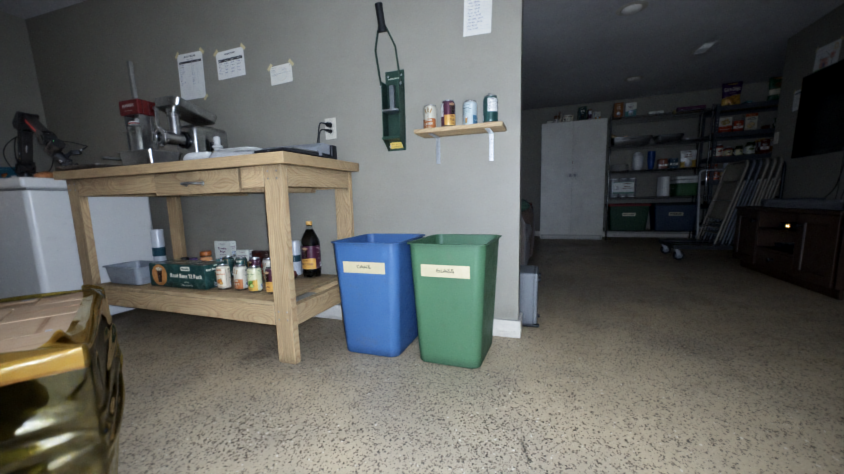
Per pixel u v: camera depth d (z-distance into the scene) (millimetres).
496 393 1286
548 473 907
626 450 981
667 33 3280
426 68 1766
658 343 1667
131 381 1453
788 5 2914
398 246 1518
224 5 2136
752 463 933
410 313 1714
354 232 2039
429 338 1520
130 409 1253
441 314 1478
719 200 3706
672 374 1381
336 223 2072
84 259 1993
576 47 3509
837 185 2896
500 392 1292
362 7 1837
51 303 933
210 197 2391
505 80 1646
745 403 1189
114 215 2250
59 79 2760
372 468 942
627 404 1193
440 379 1400
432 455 983
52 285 1985
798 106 3357
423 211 1876
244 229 2324
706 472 903
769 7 2925
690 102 5220
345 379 1421
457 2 1672
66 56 2694
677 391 1264
